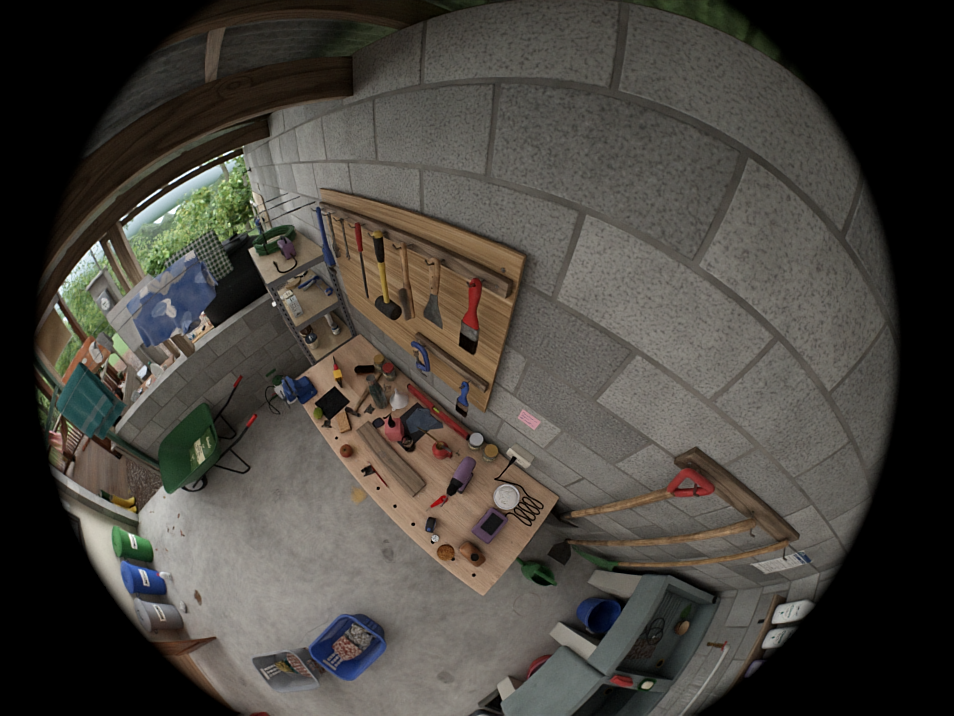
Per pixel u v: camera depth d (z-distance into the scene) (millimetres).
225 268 1149
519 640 970
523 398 777
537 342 599
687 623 446
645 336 391
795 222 104
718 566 457
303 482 1671
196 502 1212
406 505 986
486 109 321
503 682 668
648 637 493
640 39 100
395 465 1092
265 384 2030
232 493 1422
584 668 454
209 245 954
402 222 623
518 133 324
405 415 1289
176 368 1131
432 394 1345
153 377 1160
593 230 355
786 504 197
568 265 429
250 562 1067
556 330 537
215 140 674
